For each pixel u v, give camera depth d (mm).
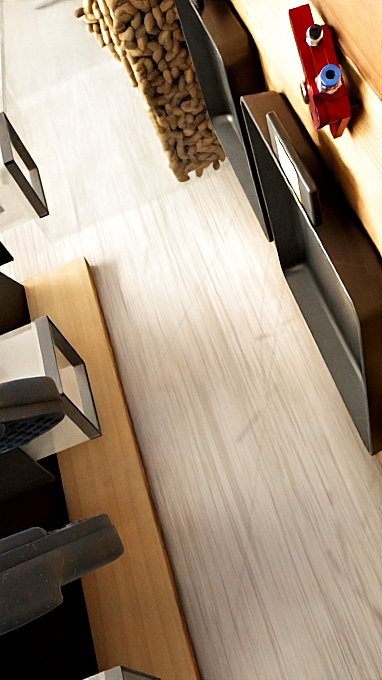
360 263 372
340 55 309
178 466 769
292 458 741
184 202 966
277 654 649
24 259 985
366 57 277
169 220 956
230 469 752
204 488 749
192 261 910
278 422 766
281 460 743
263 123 441
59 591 142
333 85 292
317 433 749
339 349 579
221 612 680
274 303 846
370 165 330
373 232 373
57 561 145
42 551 144
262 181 535
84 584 705
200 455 769
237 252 899
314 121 323
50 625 635
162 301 889
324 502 710
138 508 732
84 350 852
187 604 692
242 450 760
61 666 620
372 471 714
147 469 776
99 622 682
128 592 690
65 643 640
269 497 726
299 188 388
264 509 721
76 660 640
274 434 760
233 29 495
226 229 923
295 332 818
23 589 135
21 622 132
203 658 663
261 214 672
